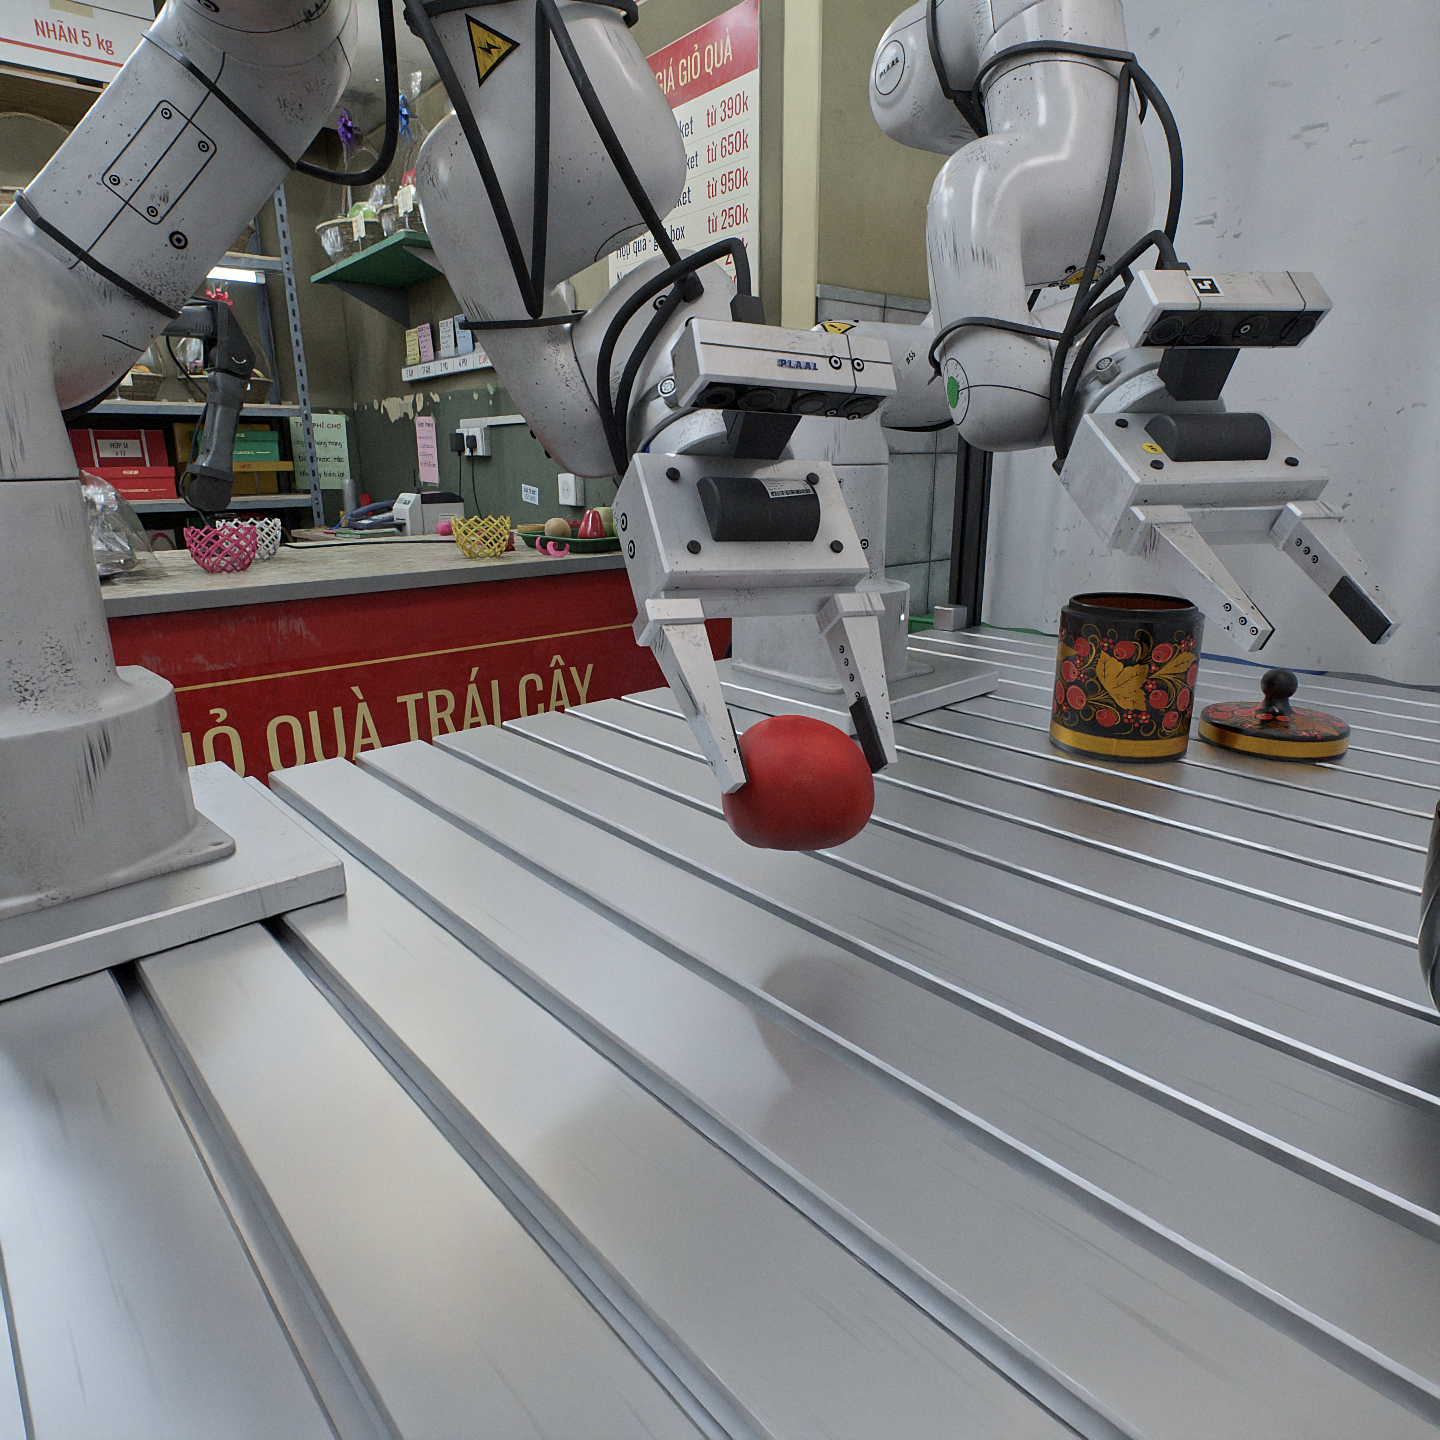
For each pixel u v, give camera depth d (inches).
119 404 118.13
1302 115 31.28
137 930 14.71
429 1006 13.51
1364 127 29.83
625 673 71.49
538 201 15.30
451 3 14.52
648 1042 12.64
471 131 14.07
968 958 14.68
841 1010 13.33
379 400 142.26
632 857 18.49
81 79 109.57
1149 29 34.10
